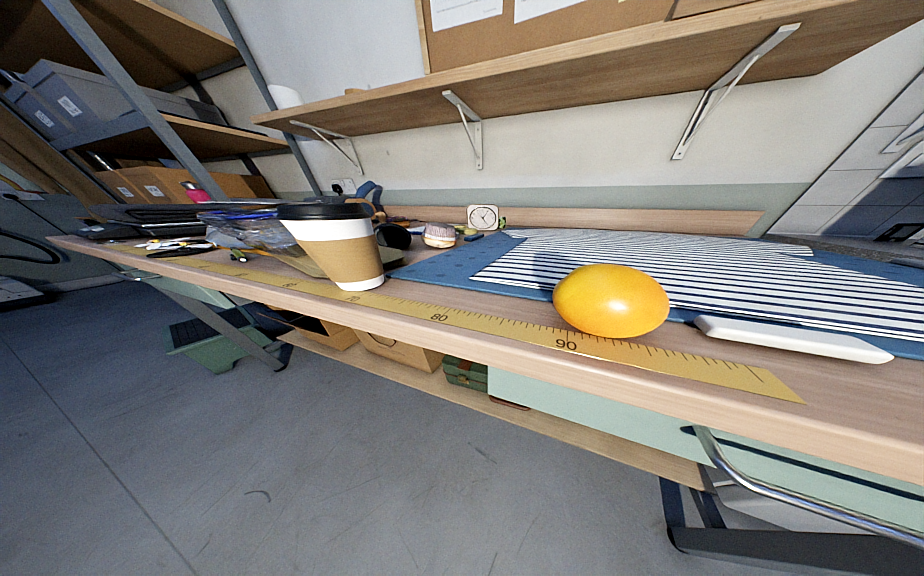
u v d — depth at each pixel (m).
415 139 0.745
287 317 0.900
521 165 0.684
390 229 0.344
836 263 0.298
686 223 0.617
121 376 0.942
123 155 1.190
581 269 0.123
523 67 0.395
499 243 0.427
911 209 0.470
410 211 0.930
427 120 0.650
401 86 0.481
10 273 1.625
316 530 0.505
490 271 0.243
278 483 0.589
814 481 0.146
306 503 0.550
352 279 0.187
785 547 0.303
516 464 0.635
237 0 0.660
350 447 0.676
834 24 0.295
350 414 0.781
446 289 0.209
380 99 0.519
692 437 0.163
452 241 0.384
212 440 0.693
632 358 0.117
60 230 1.738
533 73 0.411
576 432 0.569
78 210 1.794
